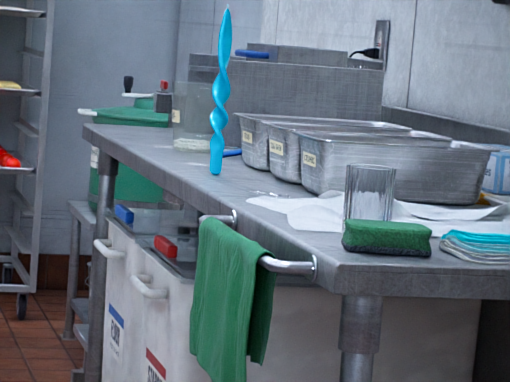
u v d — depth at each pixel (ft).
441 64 11.411
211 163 8.794
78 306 16.995
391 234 6.082
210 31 18.714
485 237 6.301
